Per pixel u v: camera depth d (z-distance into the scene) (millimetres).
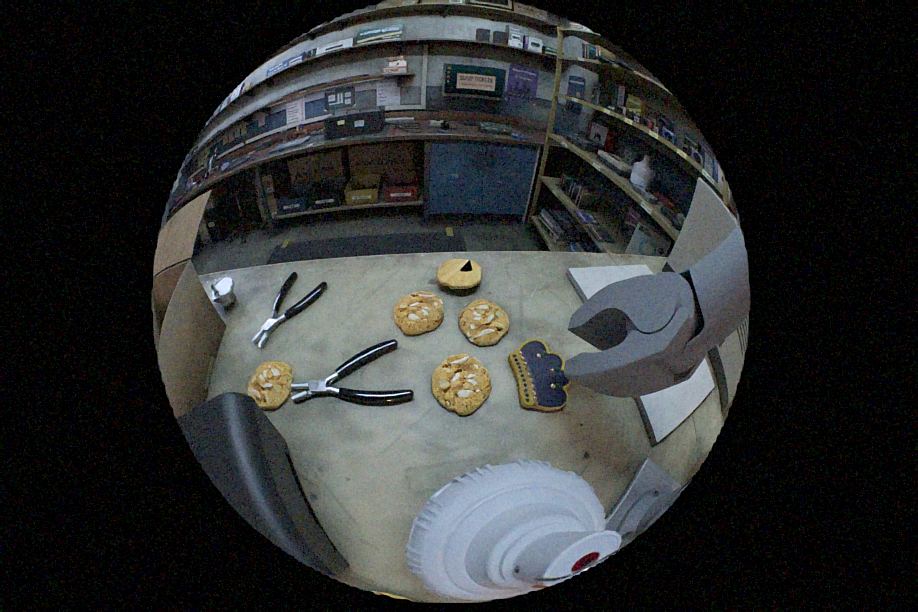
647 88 709
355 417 244
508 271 407
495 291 376
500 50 1611
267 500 90
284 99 1471
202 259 1826
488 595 54
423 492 198
